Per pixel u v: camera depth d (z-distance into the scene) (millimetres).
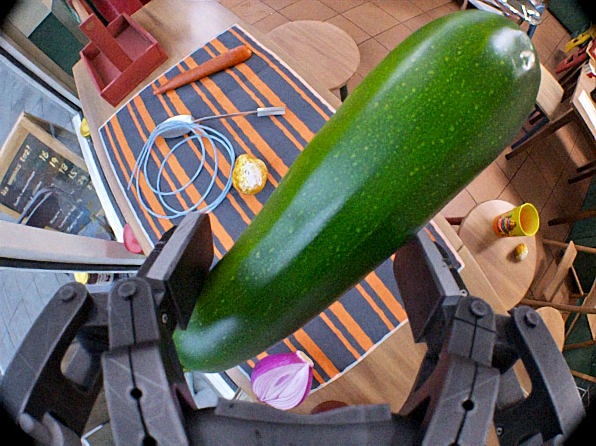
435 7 1639
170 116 384
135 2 488
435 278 69
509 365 53
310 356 318
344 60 736
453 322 54
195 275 85
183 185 365
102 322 53
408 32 1590
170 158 374
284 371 270
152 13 447
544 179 1354
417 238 86
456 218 858
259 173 328
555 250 1268
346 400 305
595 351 651
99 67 421
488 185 1377
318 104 373
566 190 1325
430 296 70
